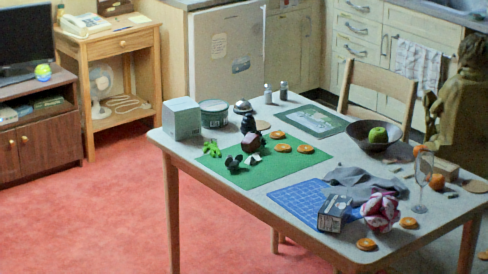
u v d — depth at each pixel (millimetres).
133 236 3867
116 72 4944
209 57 4550
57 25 4481
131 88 5059
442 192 2750
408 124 3429
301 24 4967
